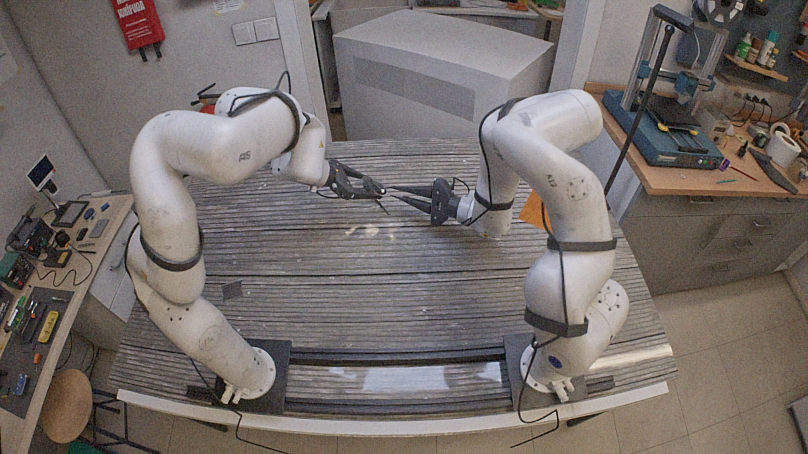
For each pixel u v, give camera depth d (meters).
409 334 0.809
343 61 1.699
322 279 0.918
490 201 0.664
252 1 1.005
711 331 1.389
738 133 1.127
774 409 1.020
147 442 1.161
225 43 1.116
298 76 1.244
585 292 0.391
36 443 0.887
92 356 1.392
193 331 0.460
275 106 0.434
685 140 0.922
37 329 0.742
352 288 0.898
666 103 1.002
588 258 0.407
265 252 0.983
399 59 1.474
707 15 0.693
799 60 0.869
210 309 0.499
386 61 1.528
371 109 1.815
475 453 1.185
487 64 1.303
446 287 0.890
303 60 1.195
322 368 0.757
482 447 1.199
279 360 0.733
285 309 0.860
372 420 0.675
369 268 0.937
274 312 0.855
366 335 0.811
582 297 0.389
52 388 0.853
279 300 0.878
